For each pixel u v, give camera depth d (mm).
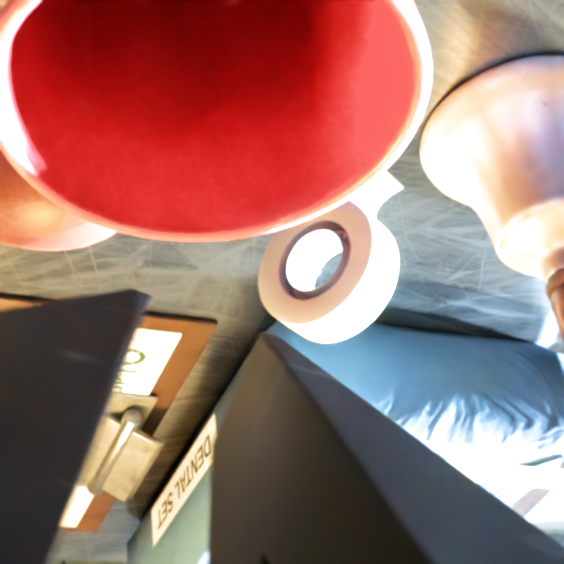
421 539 53
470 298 542
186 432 616
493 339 568
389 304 538
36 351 59
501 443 537
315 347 512
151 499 677
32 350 59
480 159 425
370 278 438
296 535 66
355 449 64
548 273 409
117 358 64
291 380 75
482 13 398
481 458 546
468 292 538
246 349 555
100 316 71
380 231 450
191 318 527
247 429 81
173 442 623
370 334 530
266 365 81
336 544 61
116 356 64
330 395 73
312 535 64
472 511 61
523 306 553
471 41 408
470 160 429
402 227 491
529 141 415
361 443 65
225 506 80
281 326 519
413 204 479
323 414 68
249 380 83
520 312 557
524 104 417
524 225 409
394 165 458
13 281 490
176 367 556
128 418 571
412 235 497
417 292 533
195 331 532
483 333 569
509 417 535
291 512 68
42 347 60
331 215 459
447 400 525
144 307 78
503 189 416
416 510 57
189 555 606
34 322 64
